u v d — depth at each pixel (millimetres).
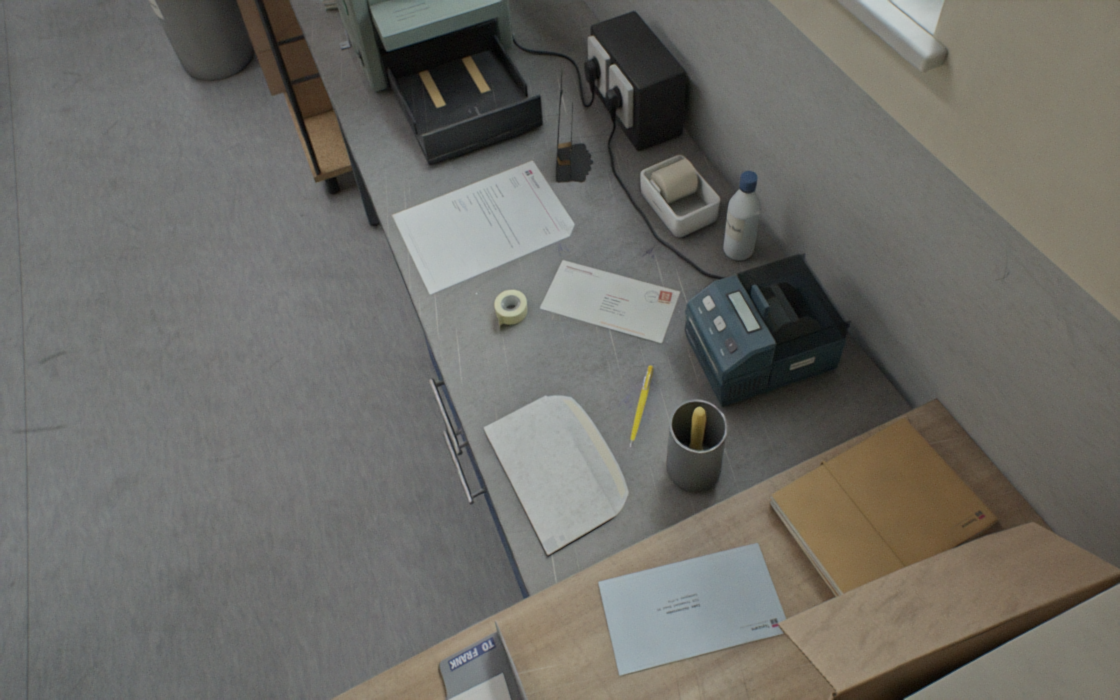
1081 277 931
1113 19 812
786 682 997
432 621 1898
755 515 1124
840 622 909
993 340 1082
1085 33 841
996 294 1052
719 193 1559
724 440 1132
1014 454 1116
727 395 1249
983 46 954
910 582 939
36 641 1932
